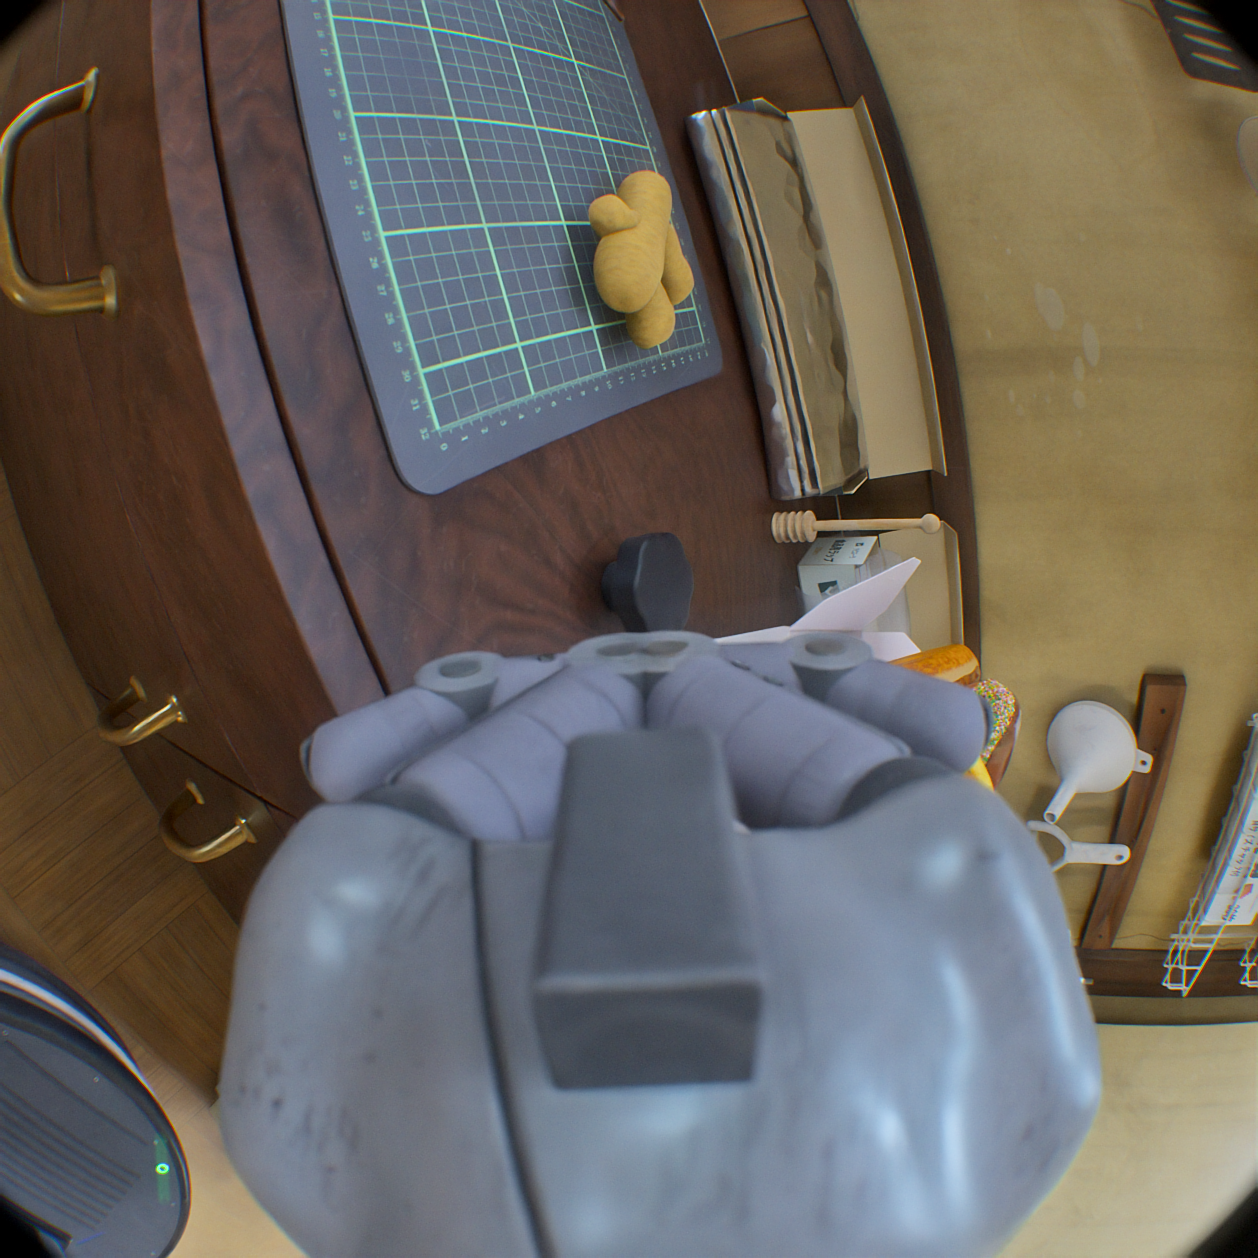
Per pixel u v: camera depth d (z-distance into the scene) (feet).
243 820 1.150
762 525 1.383
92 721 2.371
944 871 0.198
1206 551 1.242
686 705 0.378
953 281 1.349
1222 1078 1.255
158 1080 2.333
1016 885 0.191
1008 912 0.185
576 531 0.896
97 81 0.394
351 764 0.355
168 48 0.343
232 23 0.384
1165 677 1.429
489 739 0.331
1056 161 1.031
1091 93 0.865
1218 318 0.968
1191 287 0.980
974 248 1.275
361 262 0.583
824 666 0.399
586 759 0.189
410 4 0.551
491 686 0.415
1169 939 1.714
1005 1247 1.173
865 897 0.190
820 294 1.264
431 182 0.639
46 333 0.772
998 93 1.010
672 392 1.086
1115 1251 0.894
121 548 0.870
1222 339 0.986
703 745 0.192
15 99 0.597
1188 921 1.565
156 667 1.042
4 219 0.376
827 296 1.279
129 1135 1.521
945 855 0.201
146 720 1.007
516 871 0.202
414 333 0.649
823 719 0.327
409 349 0.646
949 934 0.184
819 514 1.681
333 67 0.497
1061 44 0.826
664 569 0.903
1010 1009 0.168
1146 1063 1.556
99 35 0.358
